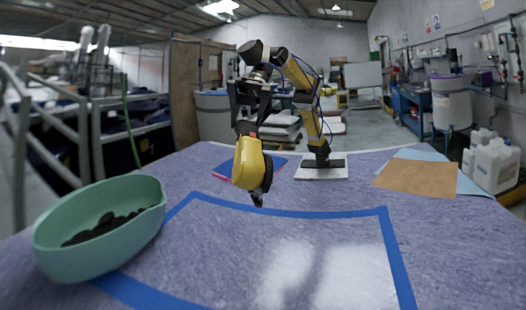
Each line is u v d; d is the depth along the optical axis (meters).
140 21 6.976
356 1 7.490
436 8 2.522
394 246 0.173
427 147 0.667
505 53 1.138
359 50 11.055
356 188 0.431
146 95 0.805
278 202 0.338
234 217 0.235
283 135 2.087
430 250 0.145
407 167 0.528
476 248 0.120
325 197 0.384
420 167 0.508
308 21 11.650
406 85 2.642
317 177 0.493
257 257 0.135
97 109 0.412
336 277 0.111
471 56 1.716
